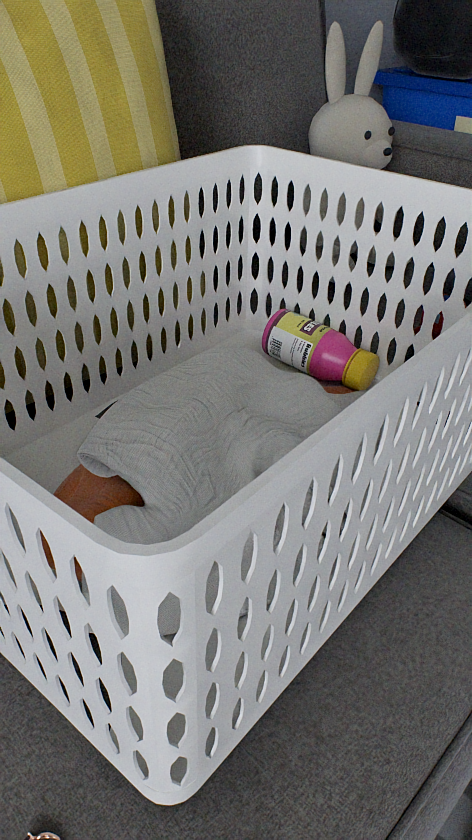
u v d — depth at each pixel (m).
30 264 0.531
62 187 0.563
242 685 0.333
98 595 0.245
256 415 0.538
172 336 0.700
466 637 0.451
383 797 0.367
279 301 0.757
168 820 0.346
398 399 0.328
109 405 0.657
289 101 0.946
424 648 0.441
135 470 0.456
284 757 0.379
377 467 0.351
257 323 0.793
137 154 0.617
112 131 0.593
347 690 0.414
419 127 1.080
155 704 0.276
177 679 0.409
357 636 0.447
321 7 0.990
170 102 0.664
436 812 0.378
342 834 0.348
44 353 0.604
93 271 0.585
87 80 0.570
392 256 0.969
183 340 0.716
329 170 0.648
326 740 0.388
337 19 1.338
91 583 0.244
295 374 0.614
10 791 0.353
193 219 0.661
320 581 0.361
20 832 0.338
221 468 0.501
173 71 0.787
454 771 0.393
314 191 0.668
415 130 1.059
